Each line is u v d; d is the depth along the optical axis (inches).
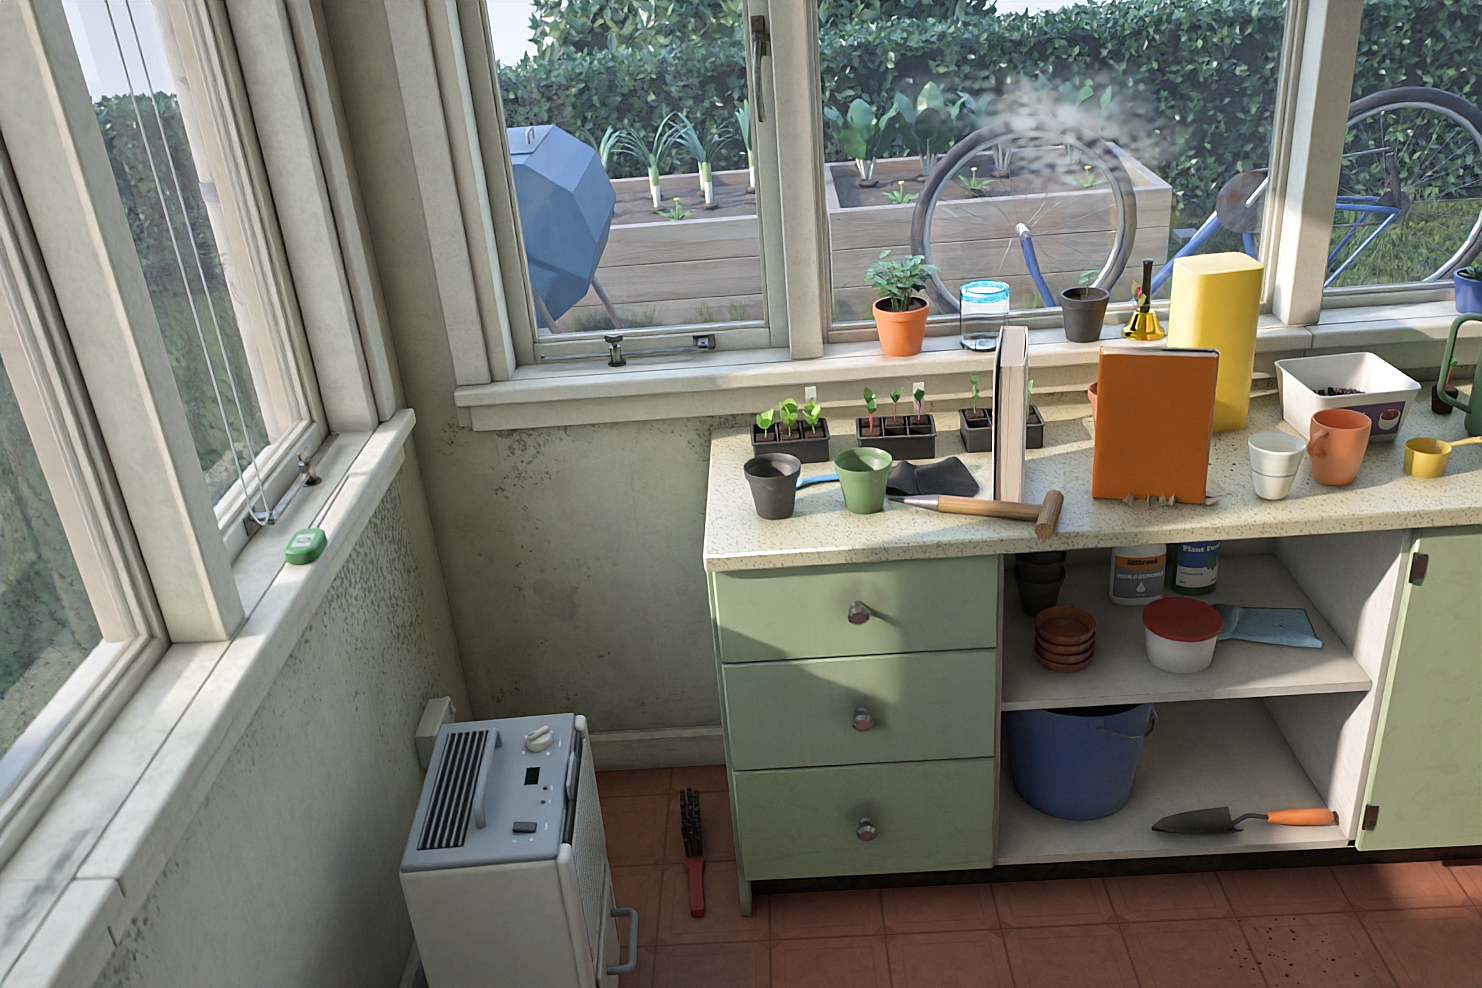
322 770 69.27
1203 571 87.80
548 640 97.85
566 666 98.94
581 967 69.69
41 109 48.21
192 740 52.27
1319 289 84.59
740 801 81.70
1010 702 79.45
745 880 84.78
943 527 73.61
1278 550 92.41
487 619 97.03
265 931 60.86
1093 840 85.44
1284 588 88.78
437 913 67.45
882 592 74.43
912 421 83.24
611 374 87.44
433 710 88.34
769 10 77.04
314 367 79.90
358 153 81.04
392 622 82.77
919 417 83.38
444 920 67.69
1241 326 79.08
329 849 69.54
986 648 76.38
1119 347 72.13
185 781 50.48
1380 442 79.20
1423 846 82.86
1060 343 86.10
